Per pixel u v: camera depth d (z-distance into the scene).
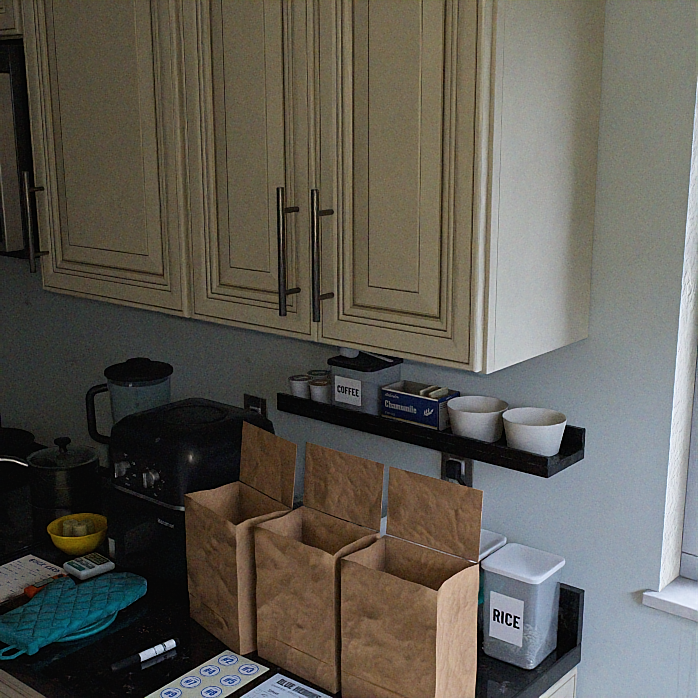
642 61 1.526
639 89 1.537
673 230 1.544
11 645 1.744
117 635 1.816
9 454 2.613
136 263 1.887
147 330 2.425
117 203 1.884
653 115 1.531
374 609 1.541
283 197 1.553
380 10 1.422
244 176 1.656
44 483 2.369
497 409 1.793
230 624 1.755
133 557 1.963
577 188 1.564
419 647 1.500
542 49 1.425
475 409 1.813
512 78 1.377
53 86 1.953
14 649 1.771
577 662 1.784
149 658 1.740
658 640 1.690
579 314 1.633
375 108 1.459
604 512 1.711
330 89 1.502
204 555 1.797
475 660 1.580
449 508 1.565
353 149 1.508
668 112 1.515
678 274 1.551
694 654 1.652
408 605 1.496
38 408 2.803
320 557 1.595
